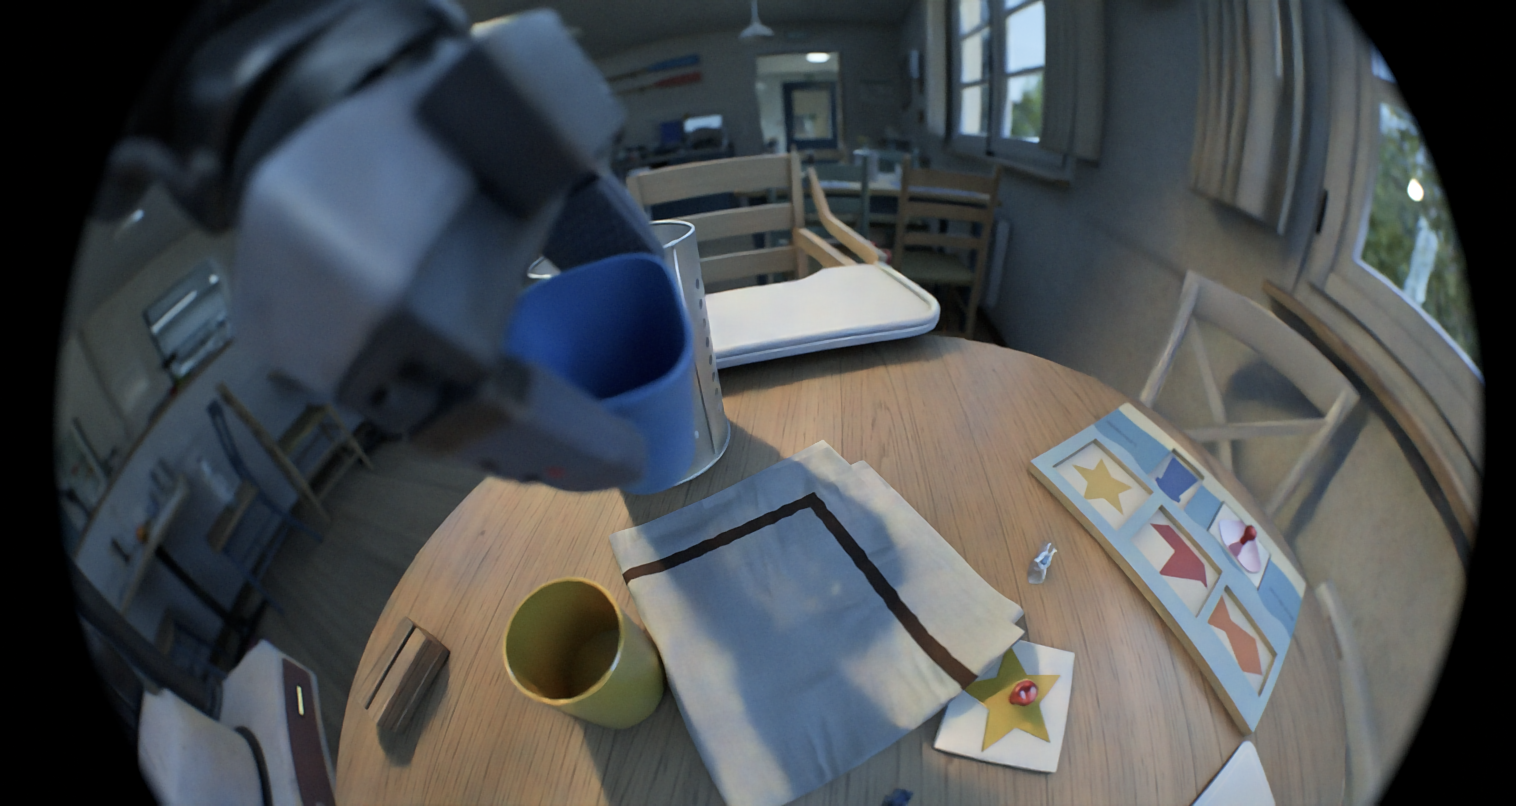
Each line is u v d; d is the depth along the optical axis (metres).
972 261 1.662
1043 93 0.802
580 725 0.175
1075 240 1.067
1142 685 0.146
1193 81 0.322
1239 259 0.398
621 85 3.617
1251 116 0.174
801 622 0.220
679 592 0.238
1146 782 0.099
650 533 0.278
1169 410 0.695
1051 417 0.342
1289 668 0.088
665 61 3.375
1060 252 1.182
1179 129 0.444
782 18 2.857
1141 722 0.129
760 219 0.818
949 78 1.931
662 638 0.202
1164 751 0.108
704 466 0.324
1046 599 0.210
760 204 1.628
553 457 0.086
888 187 1.510
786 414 0.373
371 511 1.247
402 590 0.234
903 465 0.314
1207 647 0.137
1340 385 0.165
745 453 0.338
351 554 1.060
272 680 0.150
